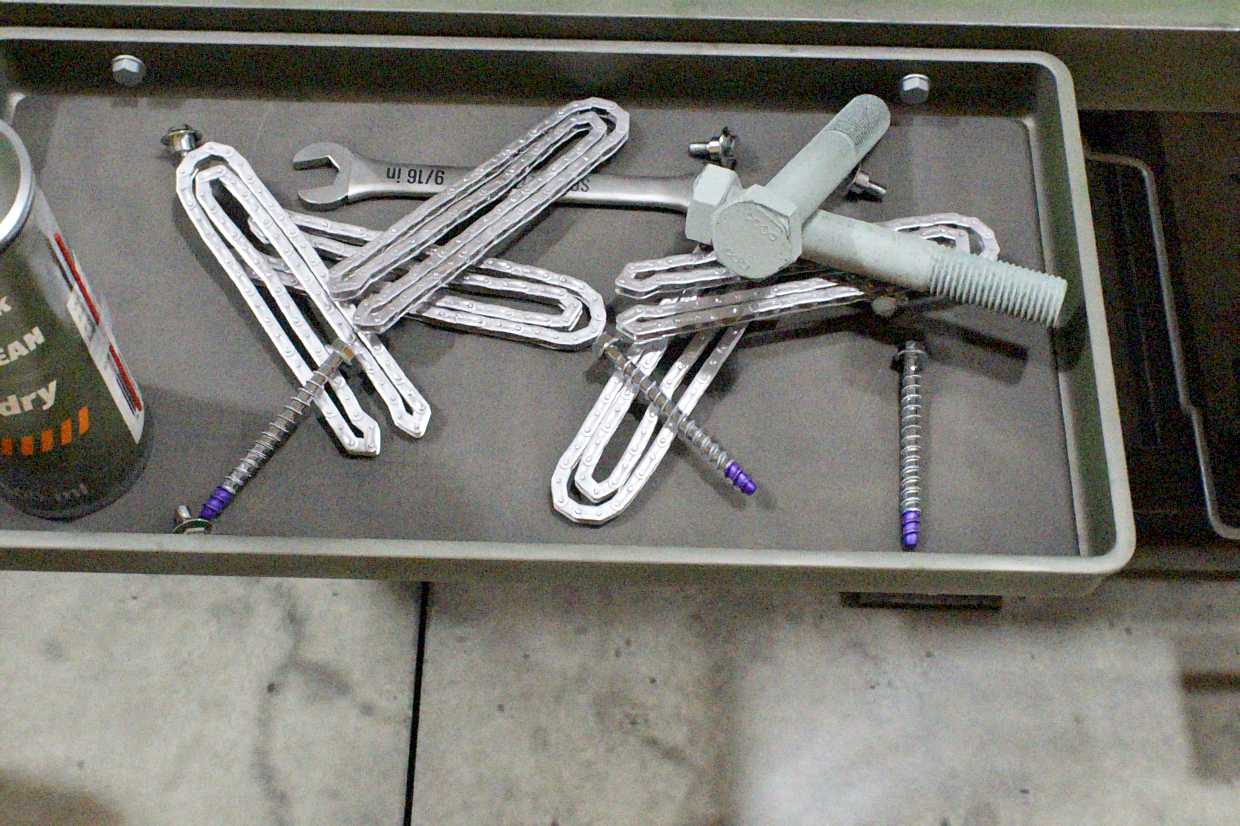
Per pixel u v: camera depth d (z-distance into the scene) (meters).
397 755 1.118
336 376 0.668
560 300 0.690
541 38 0.720
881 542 0.647
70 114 0.740
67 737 1.122
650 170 0.729
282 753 1.118
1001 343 0.689
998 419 0.673
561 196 0.715
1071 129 0.699
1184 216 1.329
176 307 0.694
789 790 1.109
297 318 0.677
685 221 0.716
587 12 0.708
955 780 1.113
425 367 0.682
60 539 0.608
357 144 0.734
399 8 0.709
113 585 1.174
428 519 0.650
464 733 1.126
